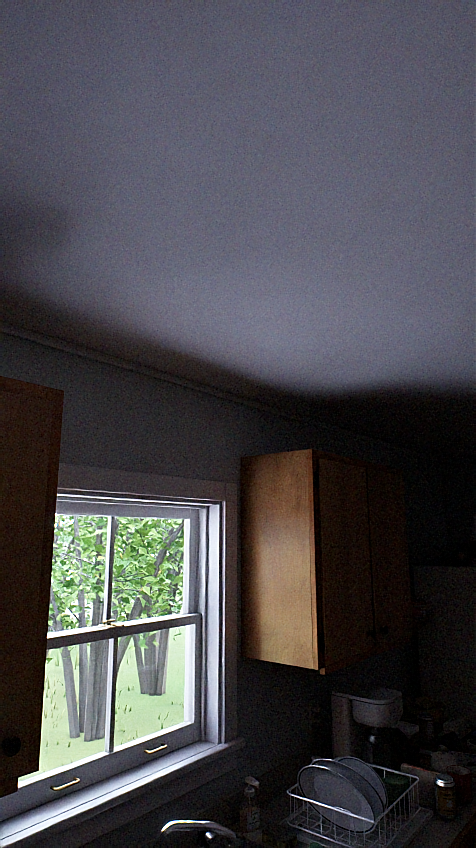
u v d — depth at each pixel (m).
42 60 0.614
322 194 0.860
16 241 0.996
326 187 0.843
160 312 1.316
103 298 1.238
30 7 0.551
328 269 1.104
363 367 1.745
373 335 1.467
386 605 2.121
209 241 0.999
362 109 0.687
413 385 1.953
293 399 2.153
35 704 0.979
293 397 2.122
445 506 3.783
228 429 2.030
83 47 0.598
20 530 0.992
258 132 0.727
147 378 1.744
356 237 0.985
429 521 3.517
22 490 1.005
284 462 1.926
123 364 1.651
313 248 1.023
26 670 0.963
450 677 2.772
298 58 0.613
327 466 1.906
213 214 0.914
